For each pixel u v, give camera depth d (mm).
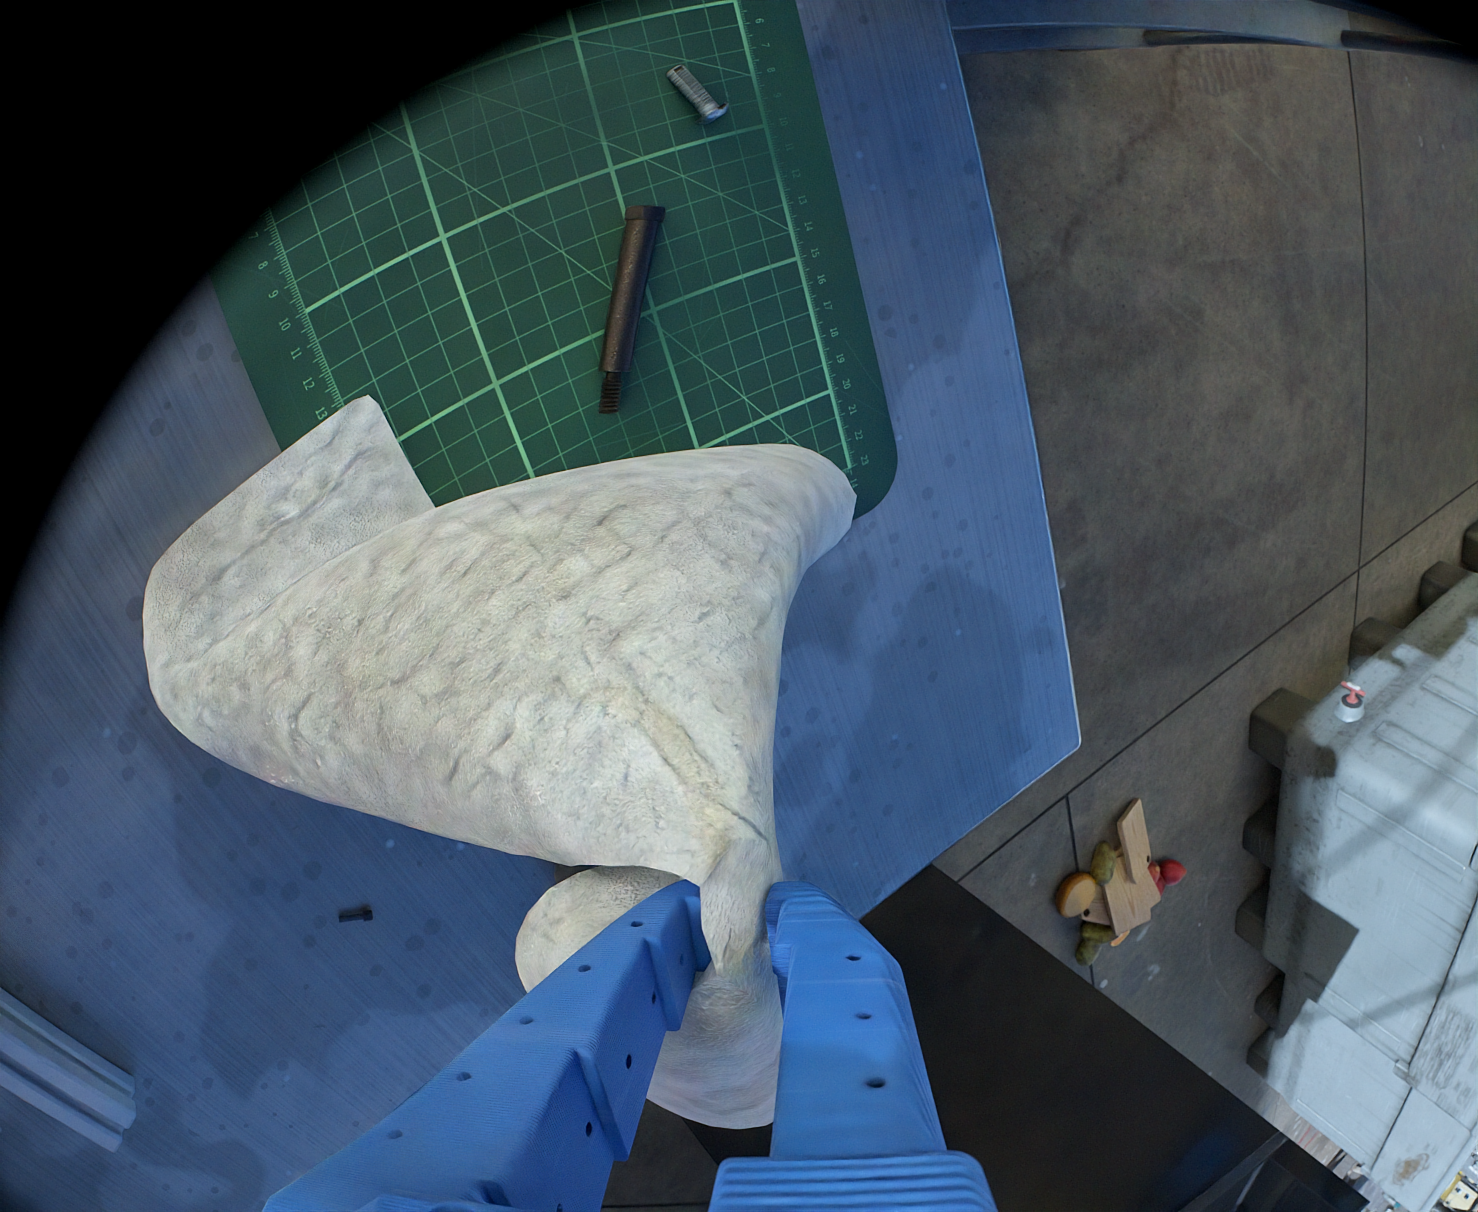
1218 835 2646
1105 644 1816
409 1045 285
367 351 153
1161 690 2041
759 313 223
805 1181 59
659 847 109
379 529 184
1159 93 1016
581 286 182
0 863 138
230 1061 230
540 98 133
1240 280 1422
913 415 286
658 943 102
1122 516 1628
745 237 202
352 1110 278
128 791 167
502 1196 69
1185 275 1336
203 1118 229
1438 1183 3285
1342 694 2342
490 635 122
